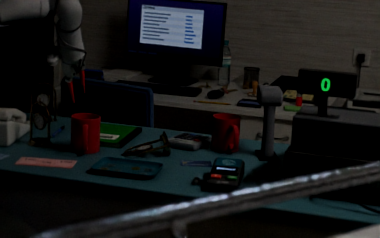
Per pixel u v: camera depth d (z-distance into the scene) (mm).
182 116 4368
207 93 3950
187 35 4227
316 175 1180
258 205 1117
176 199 1986
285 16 4268
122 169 2142
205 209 1053
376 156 1963
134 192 2014
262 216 1932
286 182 1142
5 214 2019
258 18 4311
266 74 4360
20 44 6693
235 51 4382
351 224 1874
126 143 2402
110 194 2033
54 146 2340
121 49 4565
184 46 4240
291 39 4284
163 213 1010
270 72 4351
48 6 2221
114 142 2361
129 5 4317
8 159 2193
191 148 2361
